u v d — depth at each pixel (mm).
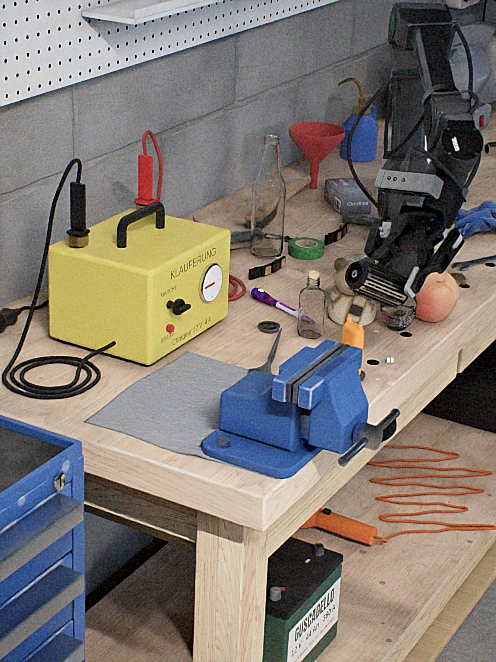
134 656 2350
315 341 2038
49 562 1535
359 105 2876
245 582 1738
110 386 1873
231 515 1653
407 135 2182
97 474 1743
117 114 2271
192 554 2645
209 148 2565
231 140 2632
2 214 2065
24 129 2063
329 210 2598
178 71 2406
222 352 1989
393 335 2070
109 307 1917
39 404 1815
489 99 3230
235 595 1741
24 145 2072
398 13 2082
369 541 2662
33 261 2162
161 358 1960
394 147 2189
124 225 1930
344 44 2973
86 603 2562
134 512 1814
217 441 1711
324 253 2383
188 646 2382
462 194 1865
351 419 1658
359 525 2675
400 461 3016
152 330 1900
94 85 2195
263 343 2024
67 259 1926
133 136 2329
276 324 2075
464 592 2864
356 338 1820
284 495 1667
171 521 1786
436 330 2094
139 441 1733
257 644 1821
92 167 2243
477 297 2224
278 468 1655
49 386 1865
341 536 2725
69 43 2071
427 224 1847
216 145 2585
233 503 1645
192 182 2539
